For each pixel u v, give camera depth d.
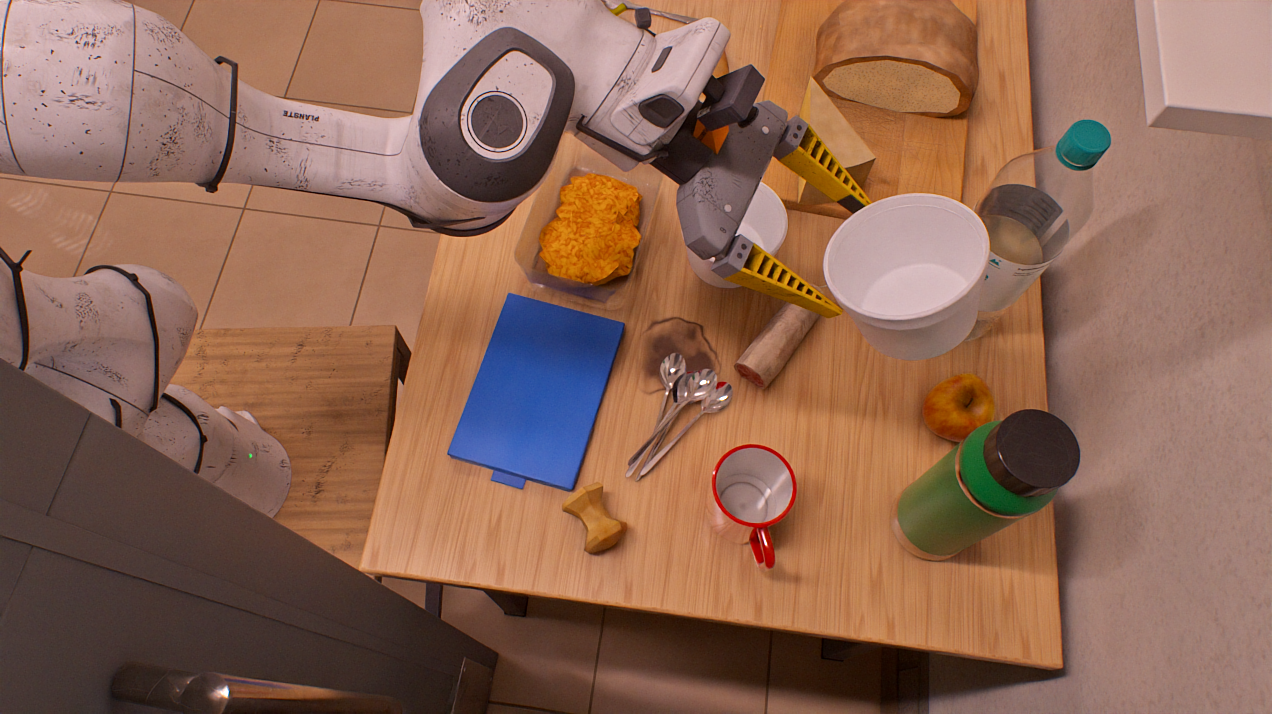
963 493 0.726
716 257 0.646
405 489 0.928
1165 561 0.755
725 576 0.893
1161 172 0.845
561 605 1.599
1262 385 0.662
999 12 1.179
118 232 1.905
